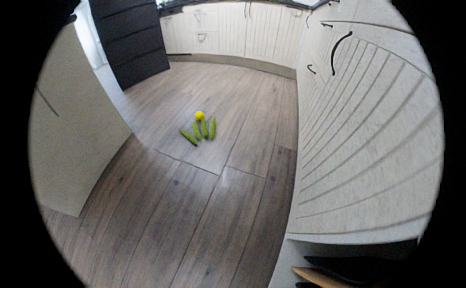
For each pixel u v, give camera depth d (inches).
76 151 15.48
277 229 20.07
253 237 19.25
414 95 2.40
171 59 69.10
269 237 19.20
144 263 13.87
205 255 16.86
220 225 20.42
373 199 4.48
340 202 7.47
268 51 48.64
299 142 23.76
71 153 14.17
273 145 31.61
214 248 17.78
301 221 12.21
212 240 18.65
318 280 6.11
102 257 11.47
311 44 27.39
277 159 29.24
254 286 13.48
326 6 14.69
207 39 51.63
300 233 11.23
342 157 9.19
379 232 3.09
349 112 9.33
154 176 25.10
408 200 2.16
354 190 6.45
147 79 54.18
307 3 27.88
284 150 30.83
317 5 19.39
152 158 27.76
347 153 8.60
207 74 54.48
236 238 19.10
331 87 13.96
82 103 14.95
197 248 17.51
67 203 12.14
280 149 30.96
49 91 6.54
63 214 12.73
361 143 7.04
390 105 4.36
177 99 42.07
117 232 16.17
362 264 7.34
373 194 4.62
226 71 56.84
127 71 44.32
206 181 25.47
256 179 26.19
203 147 30.43
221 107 39.61
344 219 6.22
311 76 24.48
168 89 46.56
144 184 23.70
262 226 20.49
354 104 8.61
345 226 5.80
